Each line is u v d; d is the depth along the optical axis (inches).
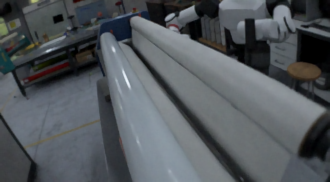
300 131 10.69
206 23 164.41
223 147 19.58
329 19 77.95
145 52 44.86
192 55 23.38
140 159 13.45
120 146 35.81
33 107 137.92
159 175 11.72
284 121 11.84
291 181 22.79
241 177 17.07
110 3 280.13
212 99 20.57
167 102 27.70
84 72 178.83
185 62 24.83
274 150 13.10
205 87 21.64
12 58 157.63
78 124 107.42
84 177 73.57
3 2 322.81
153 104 20.47
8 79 230.43
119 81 24.62
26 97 158.69
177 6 188.48
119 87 23.33
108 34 52.14
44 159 85.67
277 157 12.84
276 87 13.77
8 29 347.52
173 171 11.86
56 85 166.51
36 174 77.25
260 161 14.57
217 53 21.25
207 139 22.05
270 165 13.53
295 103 11.88
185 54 24.79
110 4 280.71
